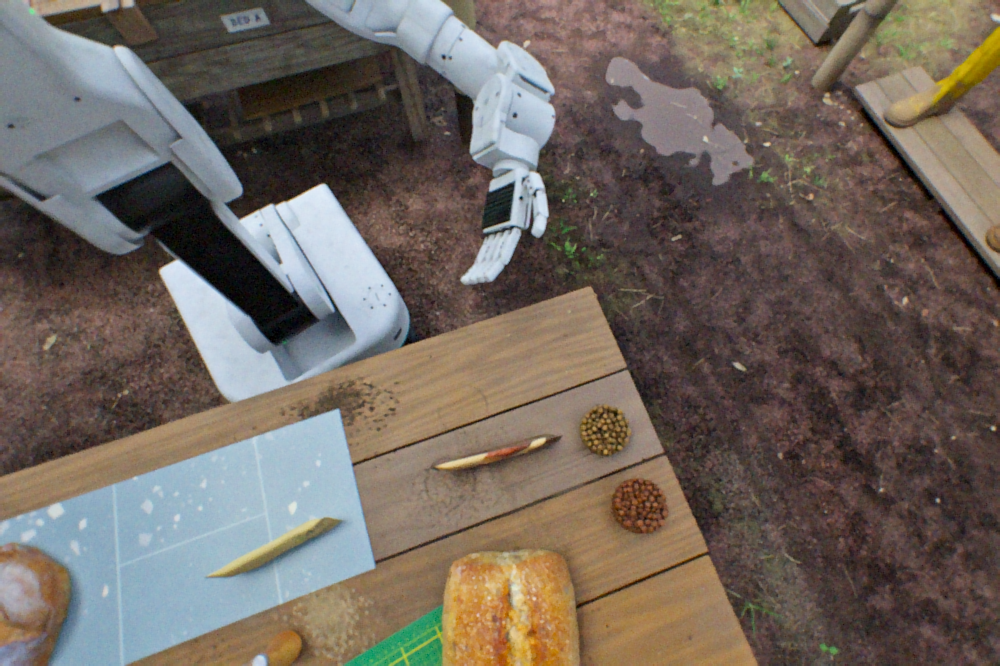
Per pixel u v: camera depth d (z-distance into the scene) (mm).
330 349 1400
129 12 1174
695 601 649
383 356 767
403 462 710
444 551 669
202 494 691
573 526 681
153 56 1304
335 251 1330
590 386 752
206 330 1248
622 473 706
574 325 787
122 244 744
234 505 686
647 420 734
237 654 626
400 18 672
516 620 550
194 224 809
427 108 1994
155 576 655
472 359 766
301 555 664
